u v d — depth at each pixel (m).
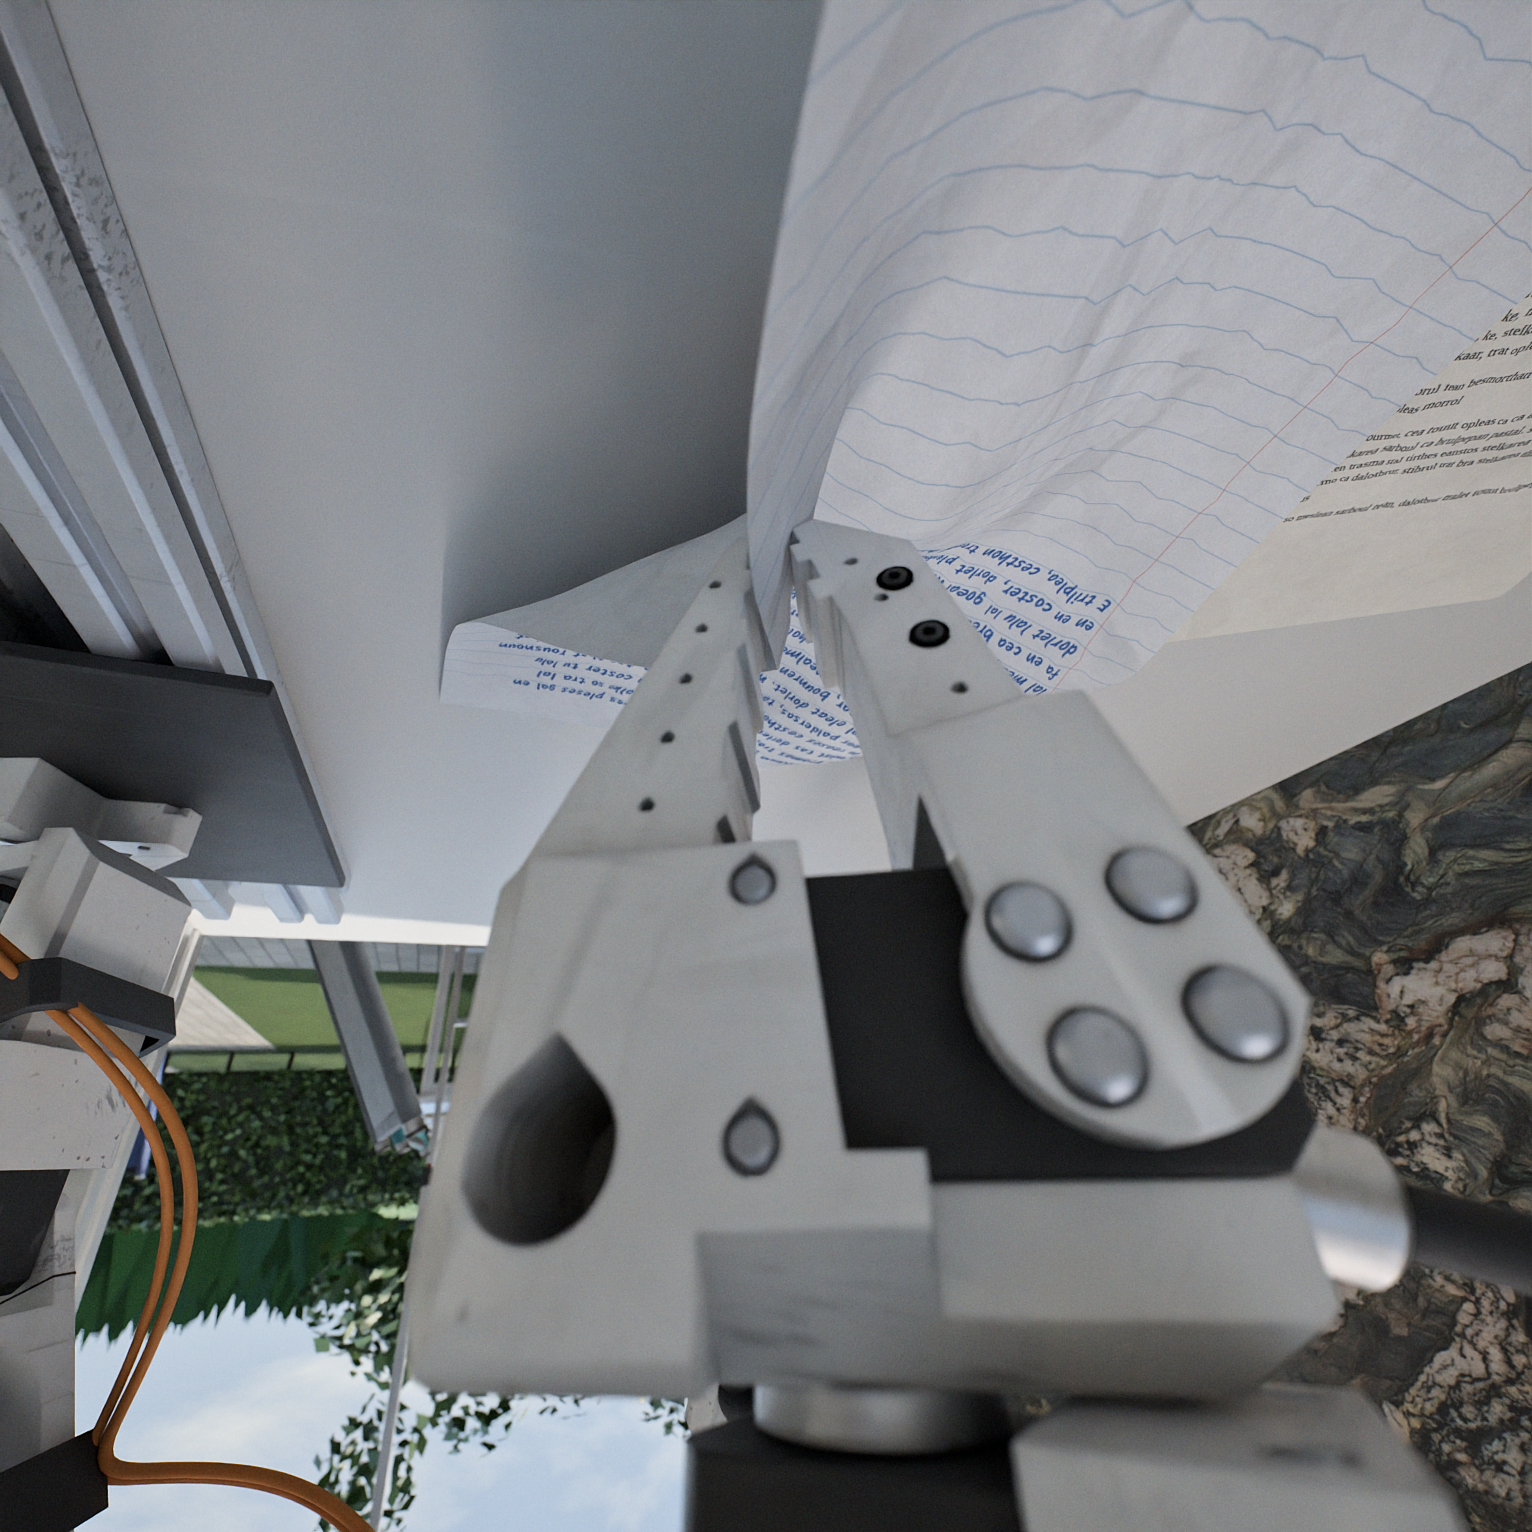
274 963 3.586
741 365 0.153
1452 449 0.183
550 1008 0.057
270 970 3.697
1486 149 0.124
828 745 0.259
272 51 0.106
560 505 0.183
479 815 0.339
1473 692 0.293
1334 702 0.296
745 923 0.058
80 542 0.151
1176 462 0.180
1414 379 0.162
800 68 0.112
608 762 0.080
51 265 0.107
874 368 0.108
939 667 0.080
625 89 0.113
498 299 0.139
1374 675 0.279
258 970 3.683
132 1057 0.182
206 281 0.133
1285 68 0.099
